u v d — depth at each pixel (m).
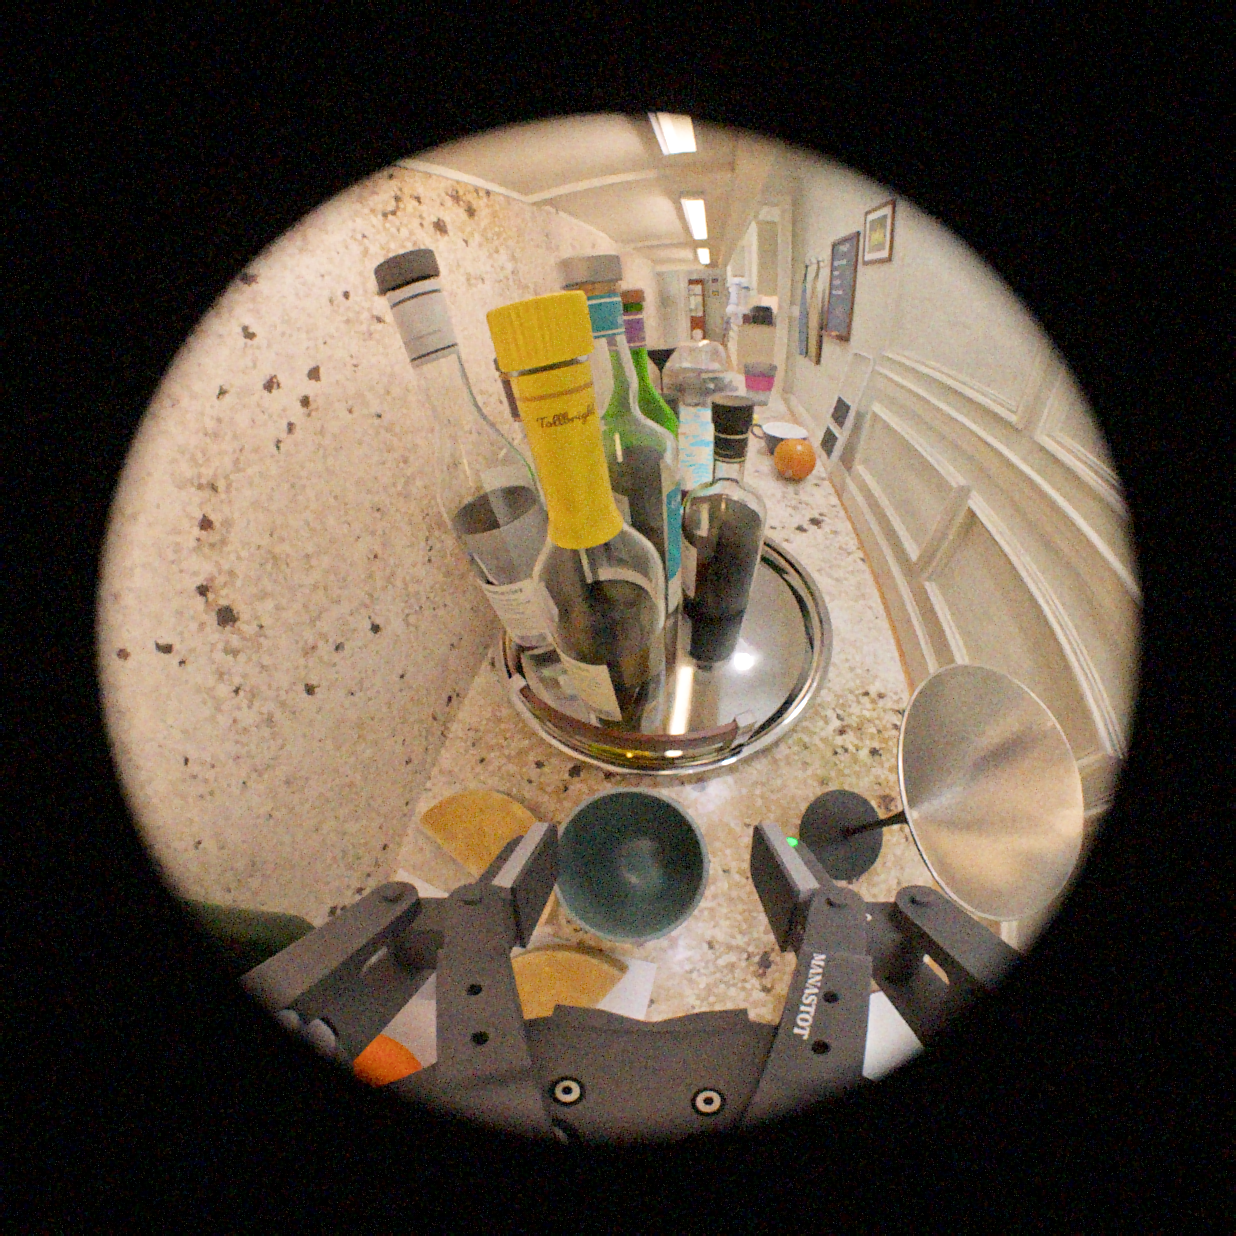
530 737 0.308
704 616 0.369
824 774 0.249
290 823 0.147
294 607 0.158
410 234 0.141
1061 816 0.066
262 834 0.126
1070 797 0.066
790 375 3.181
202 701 0.102
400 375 0.196
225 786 0.109
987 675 0.112
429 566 0.274
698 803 0.253
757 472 0.577
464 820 0.235
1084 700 0.365
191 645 0.097
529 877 0.075
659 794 0.171
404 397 0.207
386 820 0.233
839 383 1.942
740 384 1.048
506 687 0.315
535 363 0.087
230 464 0.103
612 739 0.232
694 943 0.185
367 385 0.172
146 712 0.071
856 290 1.323
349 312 0.134
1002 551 0.684
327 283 0.109
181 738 0.088
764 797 0.247
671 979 0.170
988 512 0.737
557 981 0.157
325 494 0.167
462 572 0.320
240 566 0.121
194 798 0.089
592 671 0.197
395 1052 0.104
